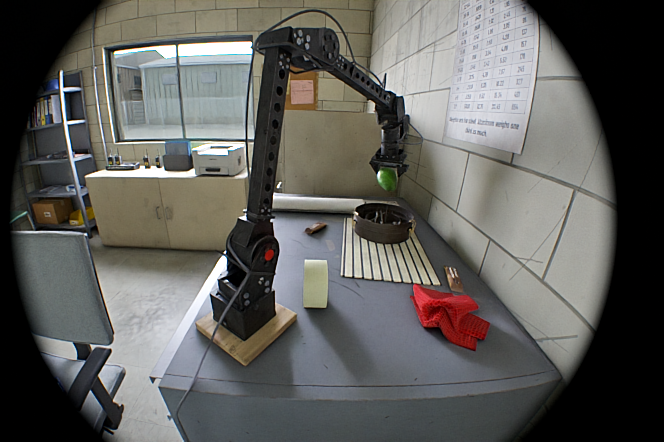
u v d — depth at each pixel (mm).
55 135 2604
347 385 419
